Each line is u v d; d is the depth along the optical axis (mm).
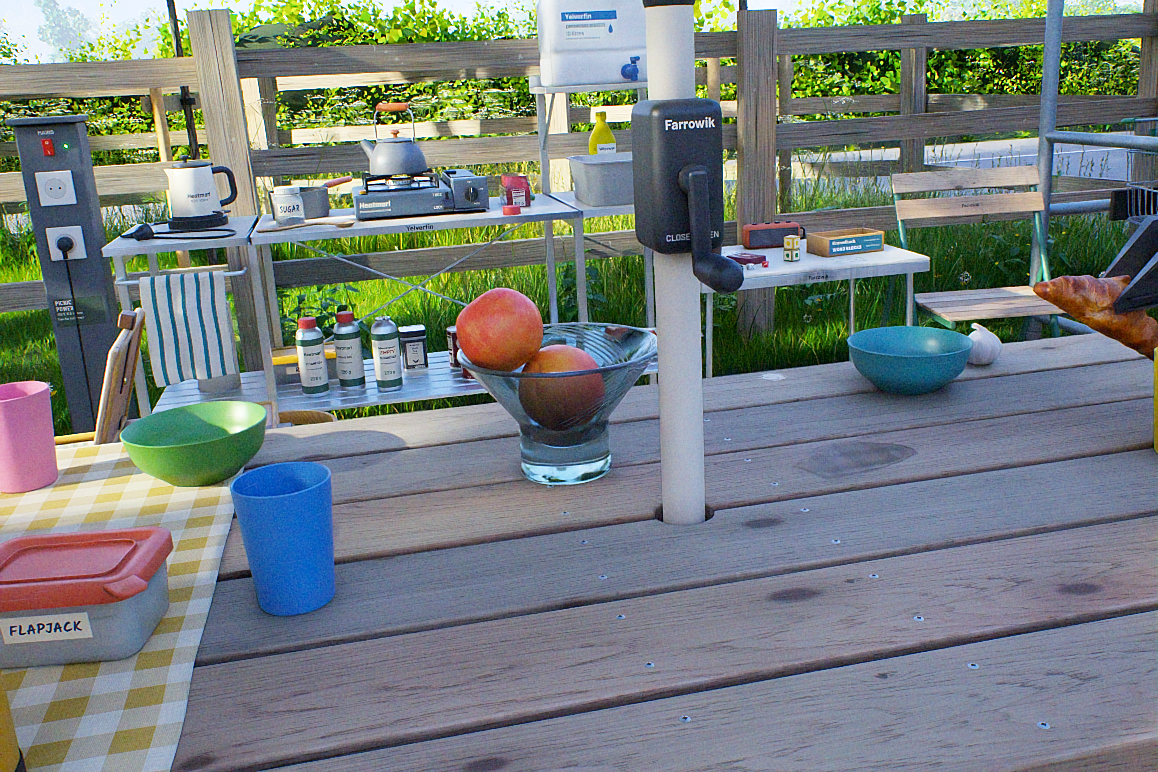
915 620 750
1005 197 3180
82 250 2742
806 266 2874
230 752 642
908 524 904
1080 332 3353
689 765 607
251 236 2528
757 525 918
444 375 2901
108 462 1161
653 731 640
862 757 606
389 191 2718
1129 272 1152
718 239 849
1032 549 847
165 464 1035
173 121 11890
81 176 2705
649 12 828
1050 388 1245
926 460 1045
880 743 618
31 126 2650
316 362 2730
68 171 2687
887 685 674
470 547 905
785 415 1200
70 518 1012
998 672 682
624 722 651
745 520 929
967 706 648
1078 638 716
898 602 776
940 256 4646
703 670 702
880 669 692
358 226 2603
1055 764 599
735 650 724
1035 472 1001
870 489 982
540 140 3042
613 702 680
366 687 703
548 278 3154
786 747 619
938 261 4514
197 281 2461
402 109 2742
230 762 633
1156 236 1136
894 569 826
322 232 2546
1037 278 3256
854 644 724
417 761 624
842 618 758
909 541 873
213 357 2511
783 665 705
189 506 1024
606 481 1035
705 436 1146
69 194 2701
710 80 4945
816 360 3787
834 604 778
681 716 654
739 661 710
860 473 1021
